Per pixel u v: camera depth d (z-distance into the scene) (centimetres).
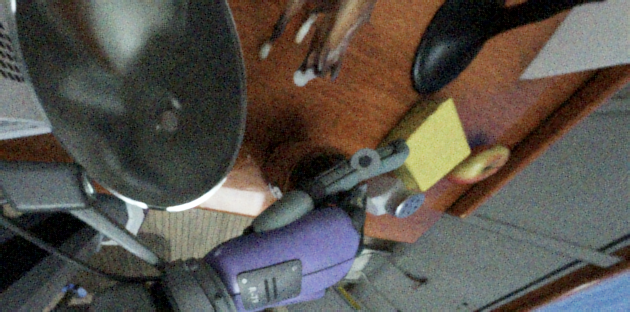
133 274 150.3
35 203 6.1
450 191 34.5
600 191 85.8
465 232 126.7
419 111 23.1
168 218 120.3
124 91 10.1
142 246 8.6
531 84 24.3
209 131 10.8
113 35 7.9
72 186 6.3
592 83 24.5
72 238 77.2
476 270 120.6
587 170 89.0
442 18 18.6
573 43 20.1
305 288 10.5
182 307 7.9
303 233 8.8
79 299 161.9
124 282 9.0
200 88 9.7
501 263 111.2
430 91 22.8
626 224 80.1
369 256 169.9
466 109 25.3
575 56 20.0
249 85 20.5
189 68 9.2
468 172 27.5
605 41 18.5
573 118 25.5
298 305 135.1
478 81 23.2
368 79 21.6
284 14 14.2
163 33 8.1
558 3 14.0
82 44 7.5
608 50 18.4
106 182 9.6
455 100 24.3
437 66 20.7
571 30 20.1
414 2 18.0
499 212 113.4
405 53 20.5
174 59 9.2
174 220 121.9
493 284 113.5
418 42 20.0
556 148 97.1
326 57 10.2
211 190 10.5
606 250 83.6
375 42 19.6
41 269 60.6
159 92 11.6
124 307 7.3
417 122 22.9
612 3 18.0
